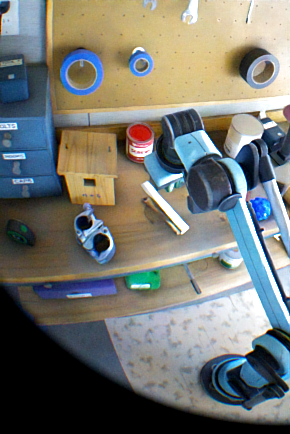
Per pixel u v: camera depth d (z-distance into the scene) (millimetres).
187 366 475
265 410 407
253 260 330
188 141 371
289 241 333
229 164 350
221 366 446
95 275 522
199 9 792
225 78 980
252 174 357
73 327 783
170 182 473
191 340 548
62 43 623
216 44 887
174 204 781
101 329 850
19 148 500
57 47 619
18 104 490
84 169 584
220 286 1149
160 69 830
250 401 272
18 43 565
